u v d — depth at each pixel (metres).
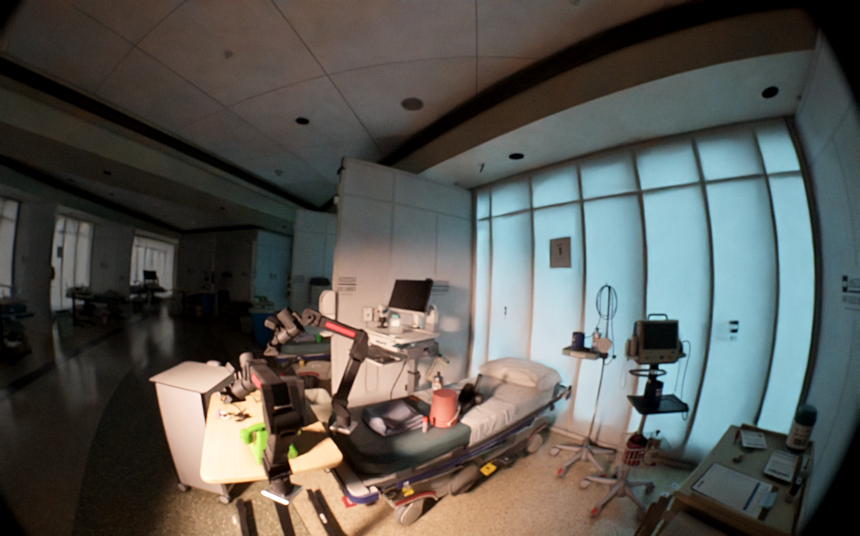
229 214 5.051
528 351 2.662
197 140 2.823
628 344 1.269
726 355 1.073
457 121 2.519
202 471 0.564
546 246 2.586
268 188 4.662
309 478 1.566
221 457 0.669
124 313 5.071
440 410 1.469
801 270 0.582
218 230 9.047
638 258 1.797
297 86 2.129
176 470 1.029
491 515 1.247
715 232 1.229
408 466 1.186
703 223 1.314
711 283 1.252
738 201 1.044
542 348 2.529
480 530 1.122
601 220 2.094
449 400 1.471
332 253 4.953
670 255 1.559
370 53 1.774
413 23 1.456
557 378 2.092
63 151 1.257
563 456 1.793
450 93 2.299
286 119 2.694
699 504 0.297
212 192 3.600
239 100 2.190
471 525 1.174
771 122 0.655
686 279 1.435
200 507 0.953
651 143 1.634
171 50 1.243
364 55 1.795
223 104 2.196
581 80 1.442
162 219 7.370
